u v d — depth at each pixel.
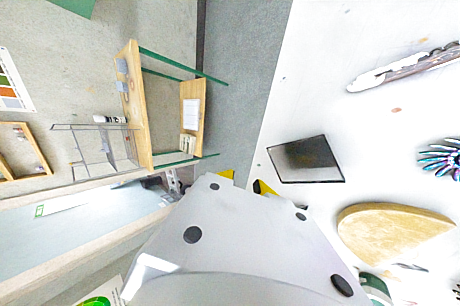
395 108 0.155
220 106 1.457
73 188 1.033
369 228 0.177
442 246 0.158
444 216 0.145
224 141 1.549
